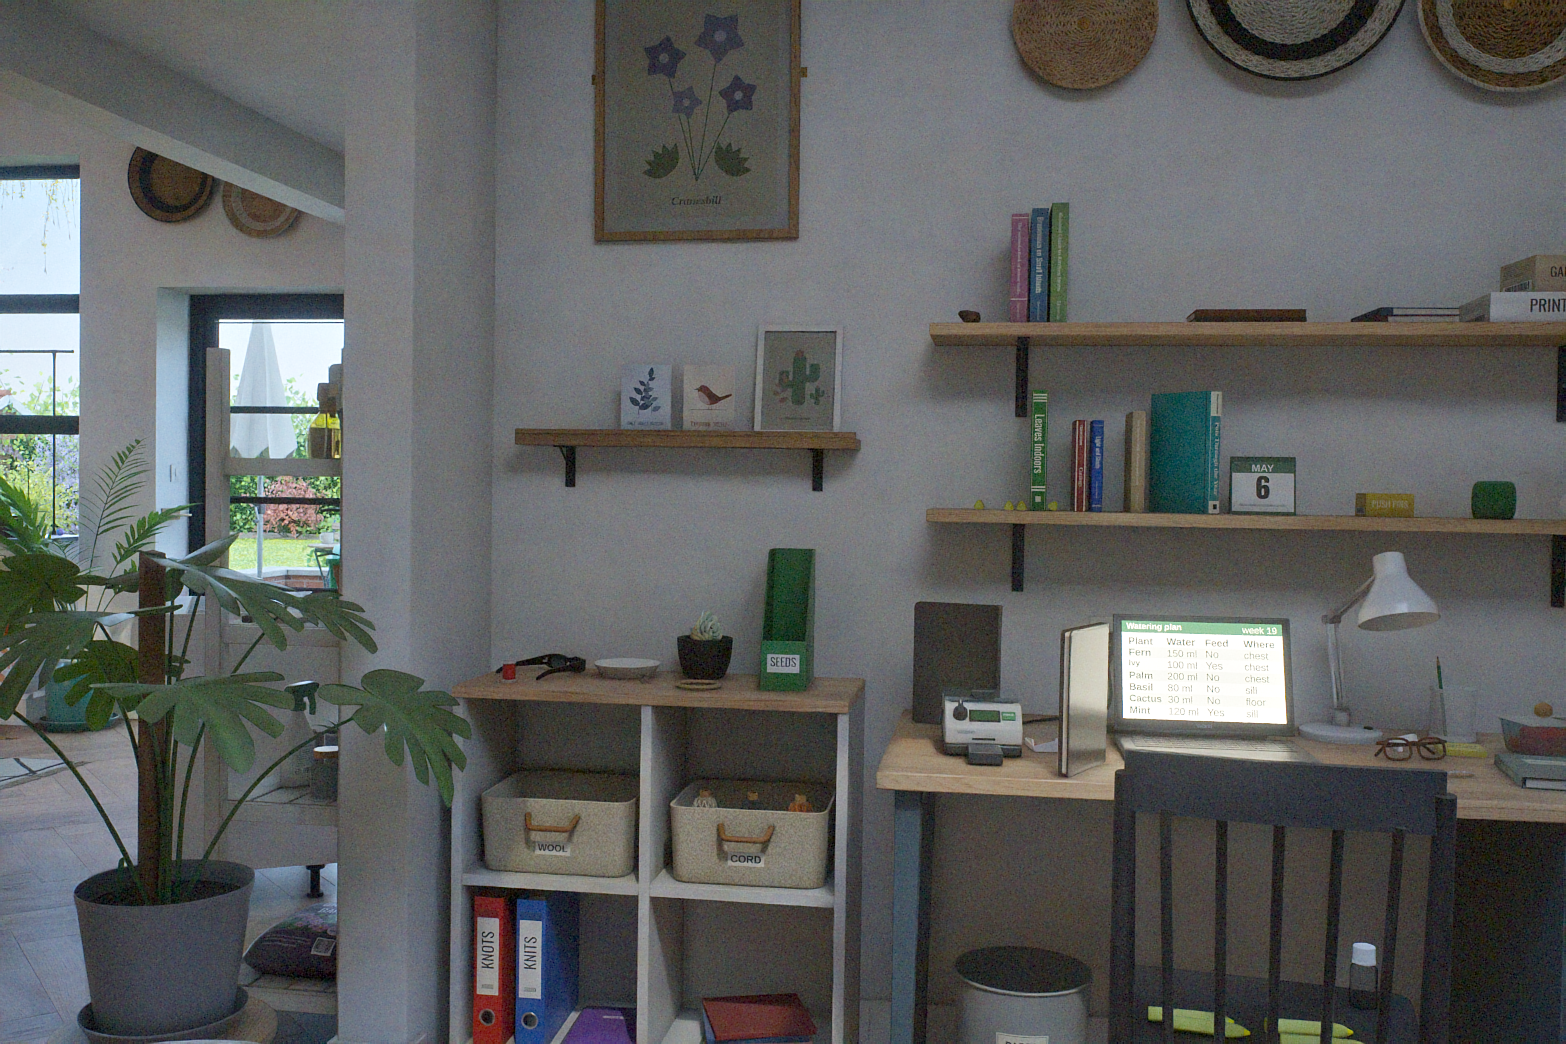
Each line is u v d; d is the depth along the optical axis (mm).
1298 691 2864
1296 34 2826
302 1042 3030
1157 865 2915
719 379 2952
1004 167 2931
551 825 2786
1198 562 2889
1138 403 2900
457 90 2882
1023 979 2798
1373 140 2817
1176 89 2874
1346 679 2849
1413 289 2812
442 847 2884
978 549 2957
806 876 2716
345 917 2736
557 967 2887
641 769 2732
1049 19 2902
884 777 2317
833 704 2663
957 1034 2676
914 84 2955
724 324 3030
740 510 3034
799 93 2976
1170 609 2899
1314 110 2833
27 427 7262
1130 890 1808
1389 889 1715
